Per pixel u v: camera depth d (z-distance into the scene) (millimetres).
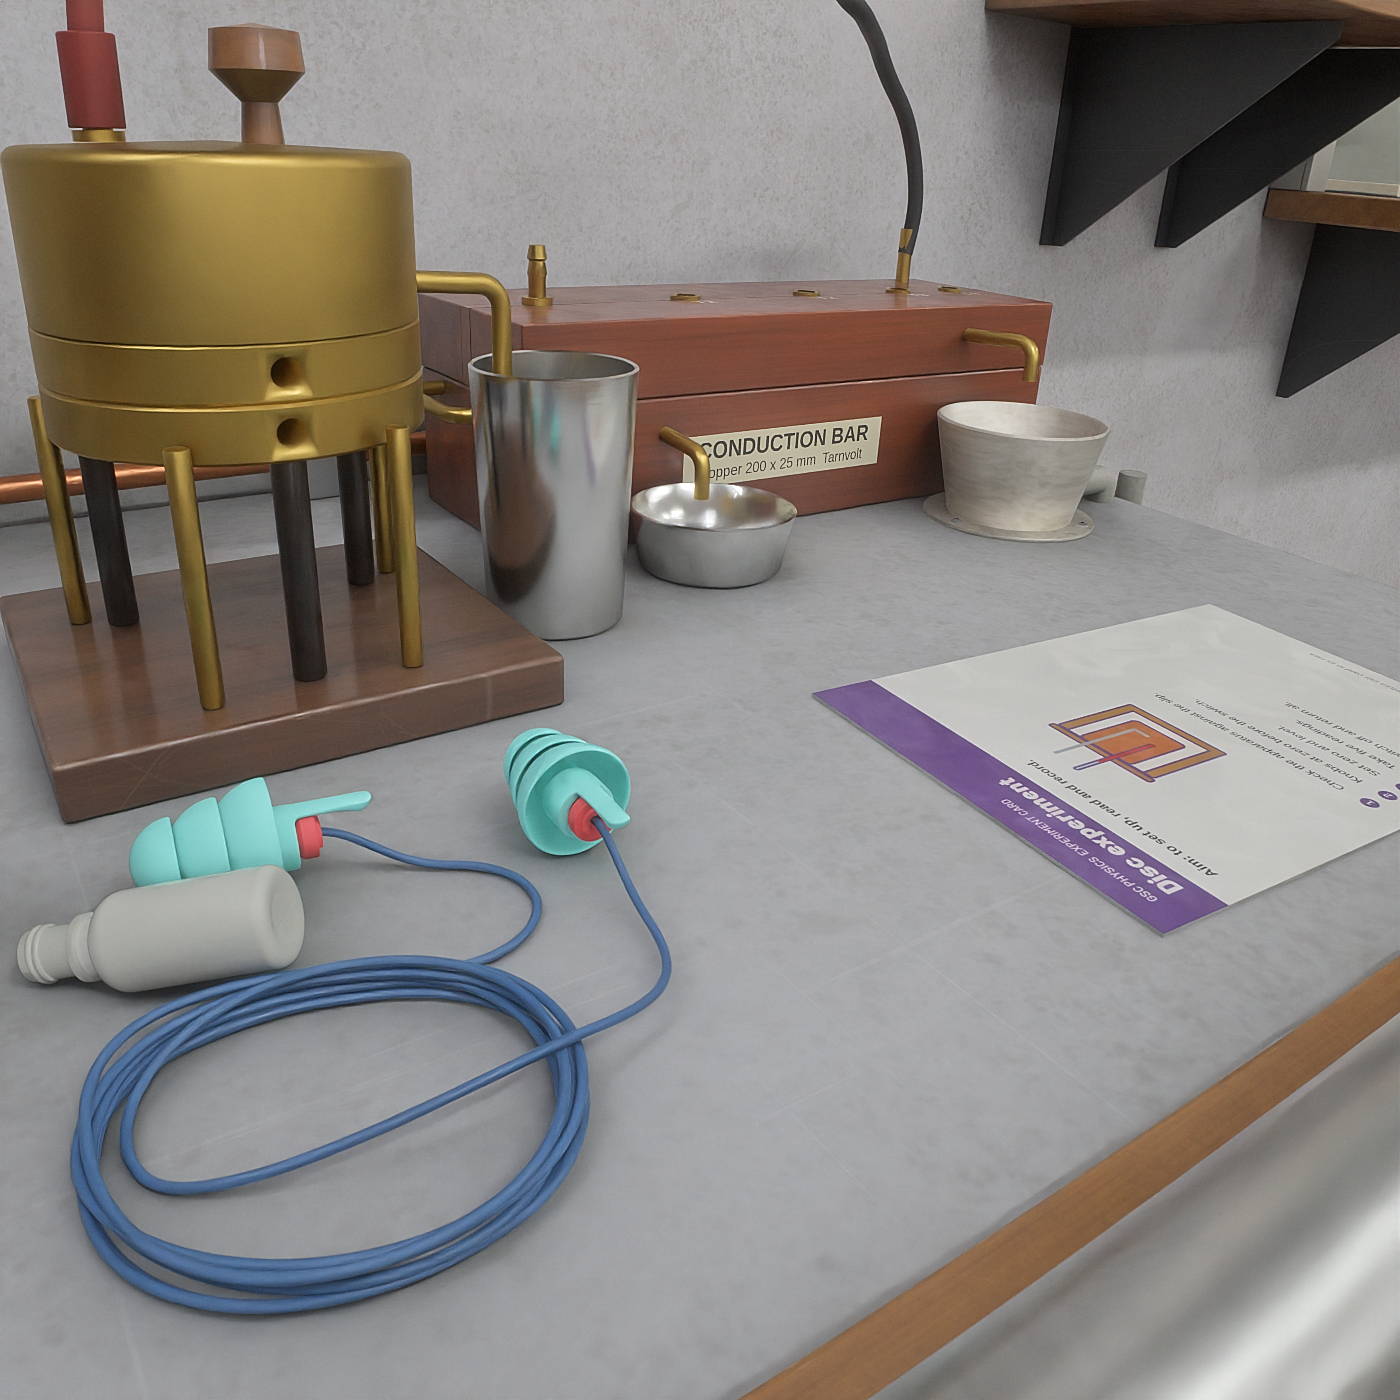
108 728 309
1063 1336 102
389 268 315
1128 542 566
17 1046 225
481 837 303
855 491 590
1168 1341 100
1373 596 512
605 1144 212
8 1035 228
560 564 406
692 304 532
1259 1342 101
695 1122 218
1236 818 327
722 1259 191
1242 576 528
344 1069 225
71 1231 188
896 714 377
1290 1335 103
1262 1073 213
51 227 279
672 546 469
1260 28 676
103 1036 229
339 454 318
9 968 246
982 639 443
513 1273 186
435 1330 176
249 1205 195
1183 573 527
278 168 279
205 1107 214
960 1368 101
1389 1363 105
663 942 258
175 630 370
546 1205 199
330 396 309
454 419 479
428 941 263
